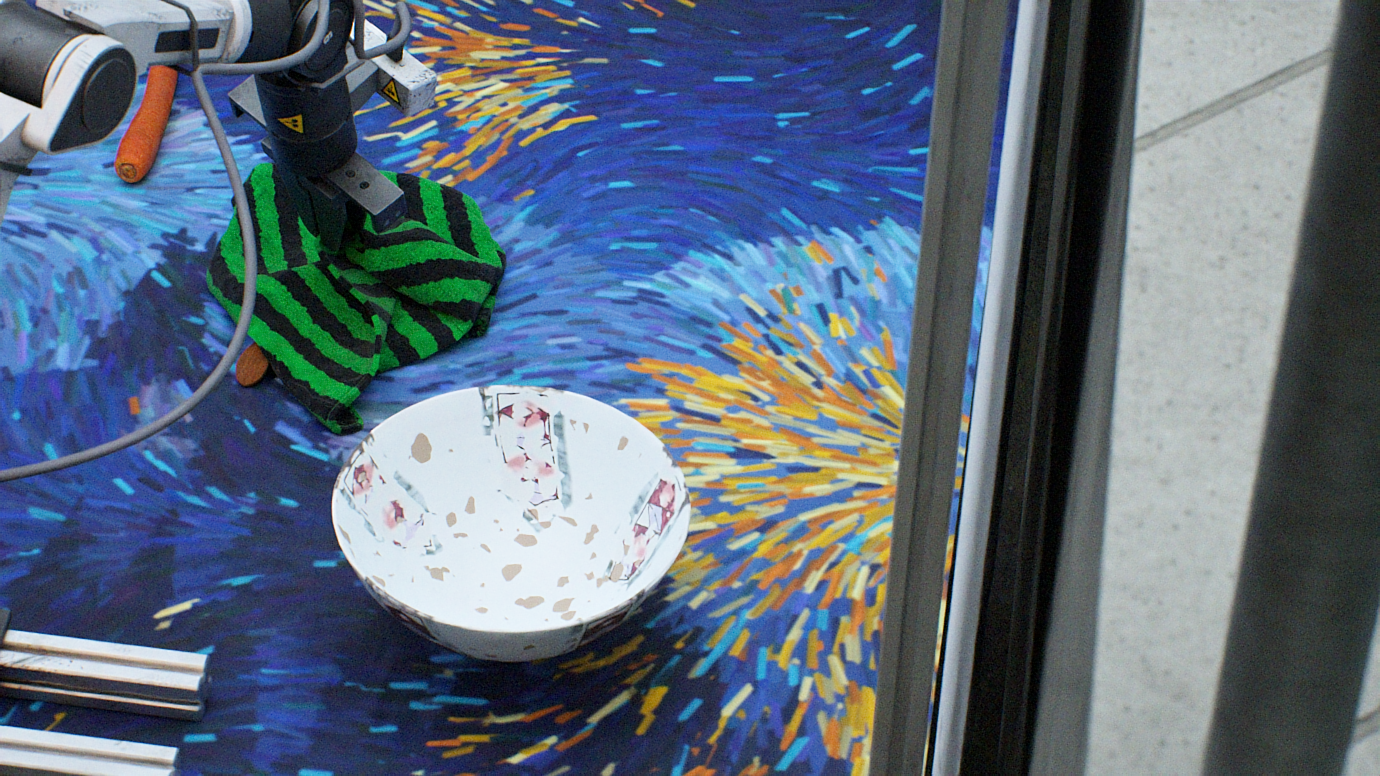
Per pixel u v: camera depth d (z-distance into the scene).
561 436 2.462
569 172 2.782
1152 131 1.609
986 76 1.855
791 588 2.475
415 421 2.443
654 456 2.426
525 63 2.876
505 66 2.873
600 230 2.735
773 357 2.640
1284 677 1.242
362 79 2.545
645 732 2.378
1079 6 3.625
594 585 2.431
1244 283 1.538
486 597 2.436
